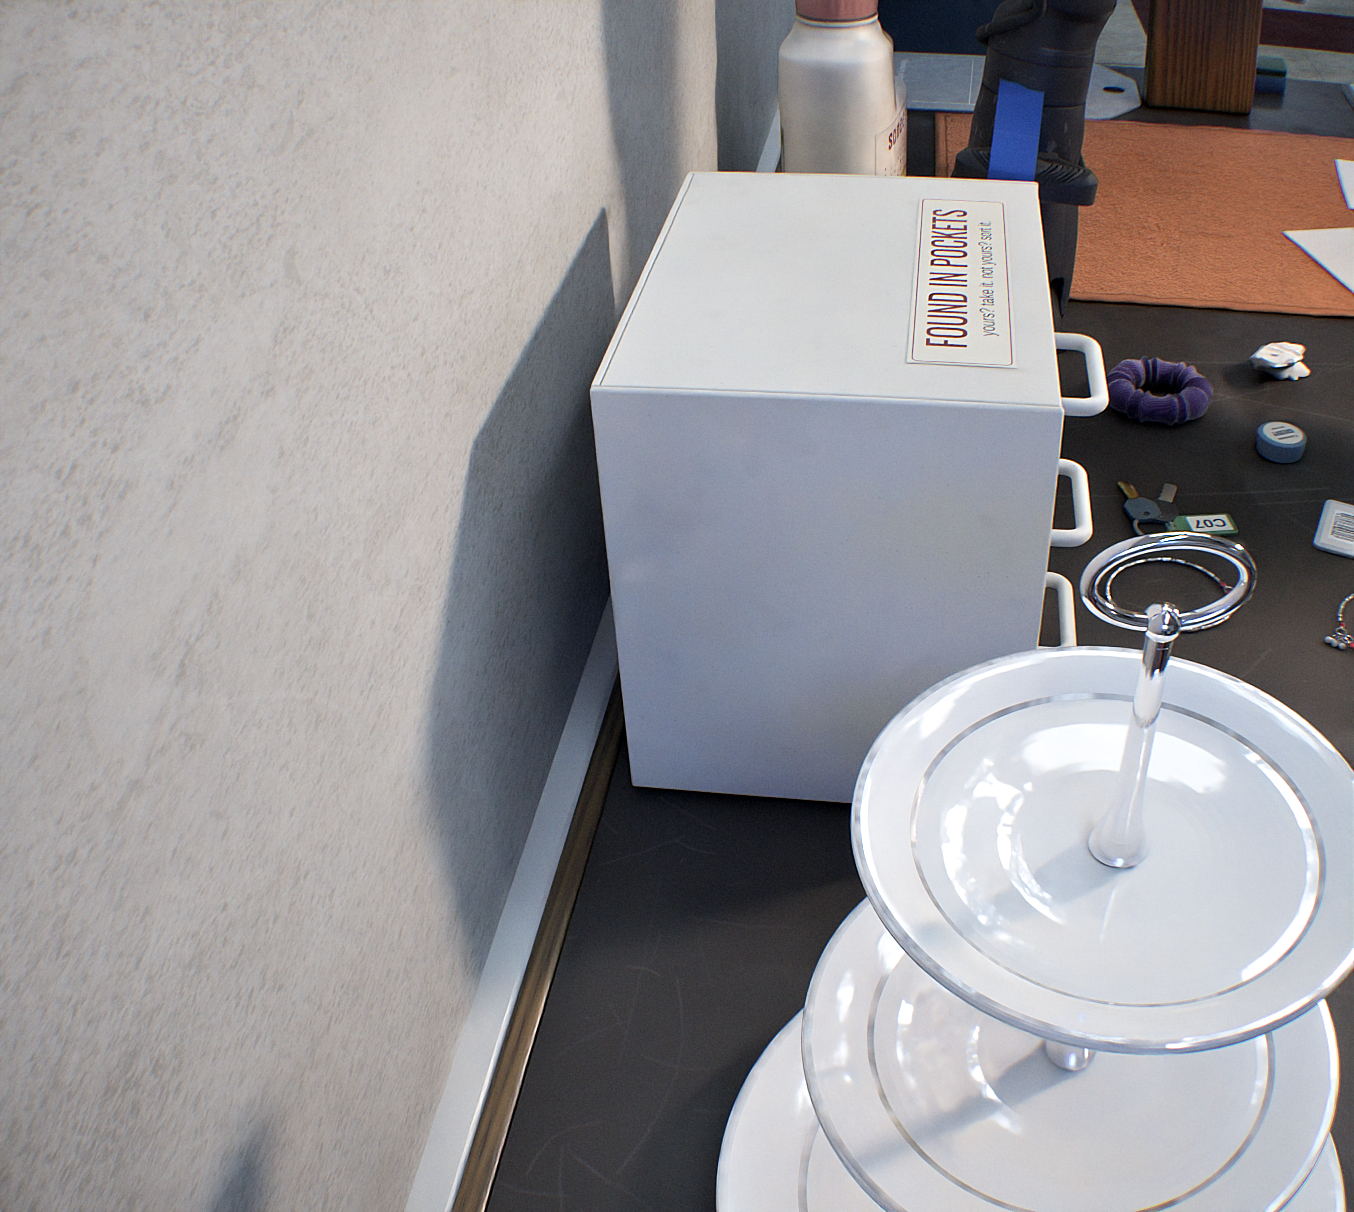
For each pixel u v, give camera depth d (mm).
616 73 860
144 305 358
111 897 358
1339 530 943
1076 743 472
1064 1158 466
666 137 1028
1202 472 1014
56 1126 330
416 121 539
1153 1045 364
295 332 451
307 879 485
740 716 743
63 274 320
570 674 845
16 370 305
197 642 401
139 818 372
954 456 627
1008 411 609
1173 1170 454
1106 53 4843
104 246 336
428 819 609
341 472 497
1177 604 895
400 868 577
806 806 777
